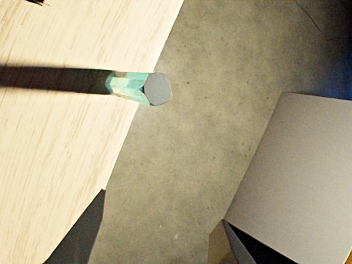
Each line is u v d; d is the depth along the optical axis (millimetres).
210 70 1594
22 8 335
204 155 1653
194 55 1540
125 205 1492
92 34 380
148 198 1542
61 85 373
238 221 1685
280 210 1510
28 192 371
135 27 404
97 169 410
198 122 1607
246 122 1749
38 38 351
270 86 1793
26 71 350
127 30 400
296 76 1884
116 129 414
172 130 1547
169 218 1615
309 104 1643
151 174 1530
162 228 1605
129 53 406
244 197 1729
